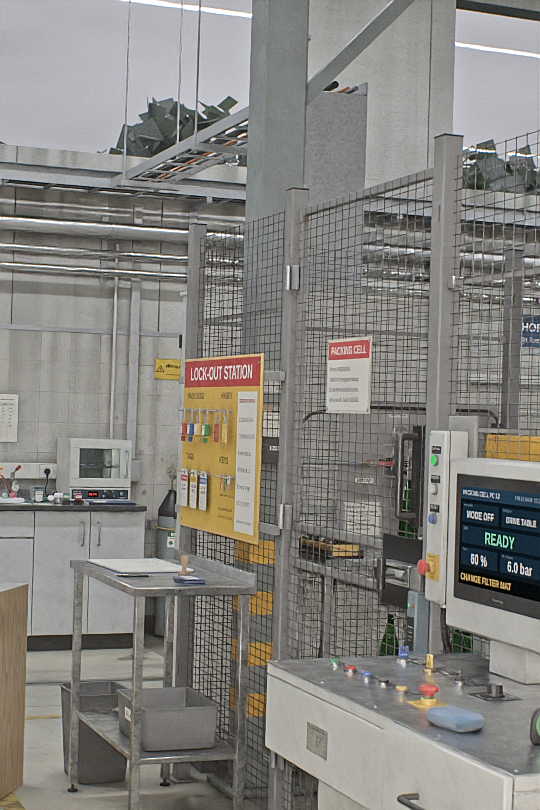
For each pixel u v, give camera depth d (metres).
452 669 3.298
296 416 4.825
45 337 9.513
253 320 5.718
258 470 4.999
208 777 5.834
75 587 5.618
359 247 6.411
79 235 9.478
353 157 6.399
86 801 5.482
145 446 9.764
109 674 8.162
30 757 6.149
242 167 10.013
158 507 9.798
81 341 9.602
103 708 5.664
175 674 5.887
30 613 8.815
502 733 2.630
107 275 9.550
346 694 2.962
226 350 5.510
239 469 5.170
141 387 9.753
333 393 4.523
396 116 10.444
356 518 6.111
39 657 8.646
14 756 5.603
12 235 9.432
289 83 5.726
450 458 3.684
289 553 4.840
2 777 5.485
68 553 8.900
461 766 2.450
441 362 3.870
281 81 5.714
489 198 10.724
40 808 5.363
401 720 2.720
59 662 8.497
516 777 2.323
